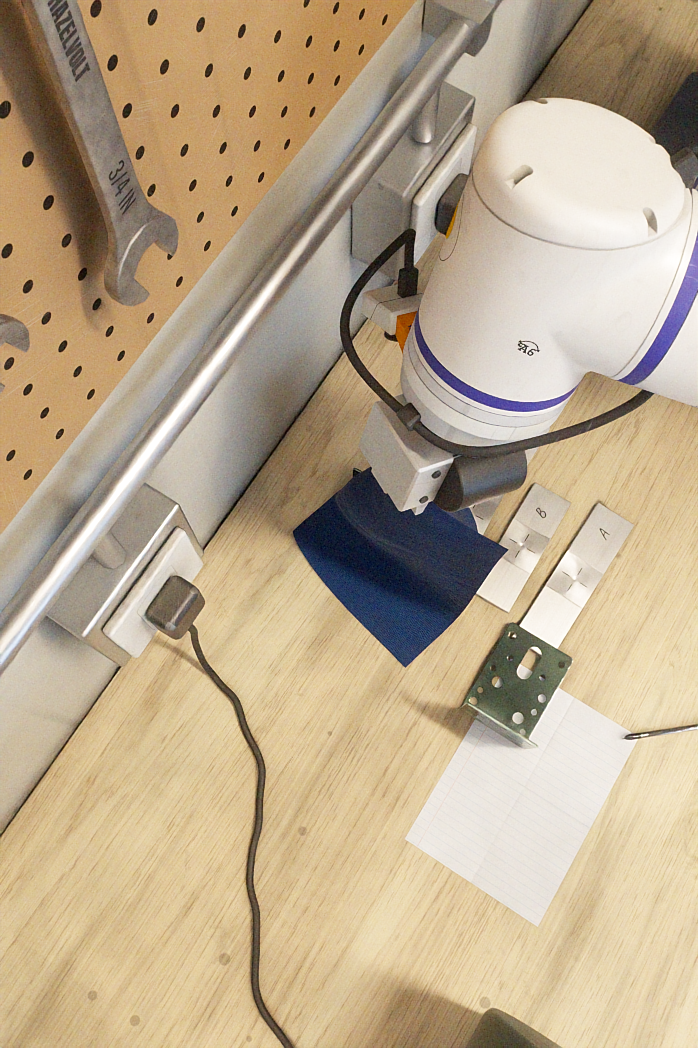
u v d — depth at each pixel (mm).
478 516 894
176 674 856
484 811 821
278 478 912
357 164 626
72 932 792
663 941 790
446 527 690
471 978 782
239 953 788
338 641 865
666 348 469
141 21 368
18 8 310
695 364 472
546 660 852
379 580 879
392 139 638
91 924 794
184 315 598
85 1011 775
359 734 841
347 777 830
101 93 332
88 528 552
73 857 810
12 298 390
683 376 480
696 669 858
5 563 563
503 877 805
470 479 588
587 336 474
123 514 630
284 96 504
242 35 437
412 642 864
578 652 862
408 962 786
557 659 852
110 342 481
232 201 516
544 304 464
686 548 892
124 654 697
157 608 650
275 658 861
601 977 782
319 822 818
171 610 649
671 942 790
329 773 831
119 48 365
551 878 805
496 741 839
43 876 805
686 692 852
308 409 934
